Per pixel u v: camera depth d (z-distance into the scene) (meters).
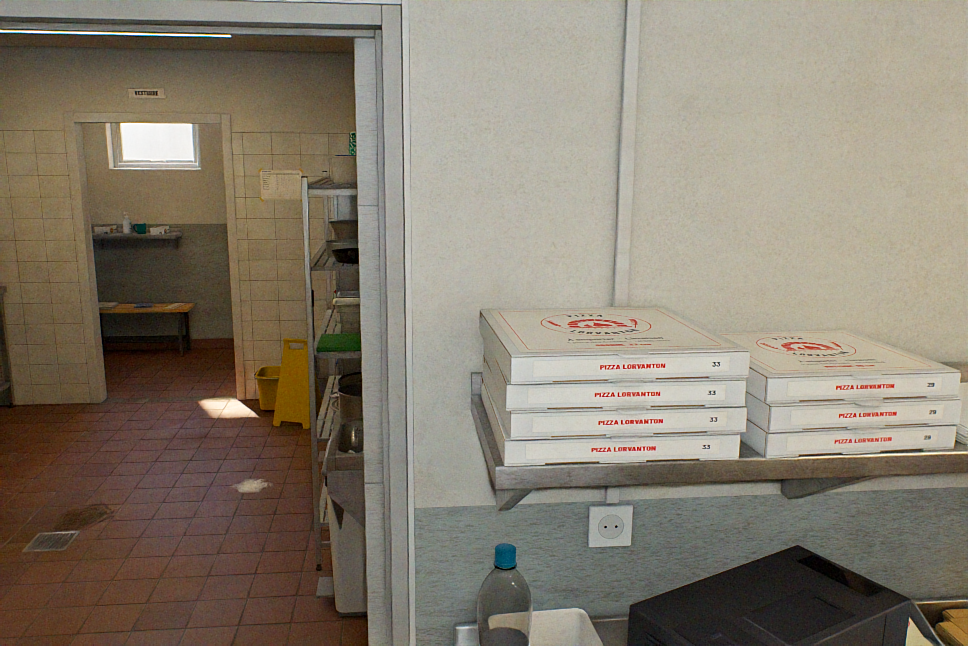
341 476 2.665
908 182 1.485
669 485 1.562
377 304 1.554
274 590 3.513
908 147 1.471
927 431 1.198
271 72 5.765
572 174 1.418
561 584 1.582
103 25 1.334
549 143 1.402
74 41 5.308
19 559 3.766
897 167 1.477
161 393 6.382
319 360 6.233
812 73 1.425
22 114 5.652
